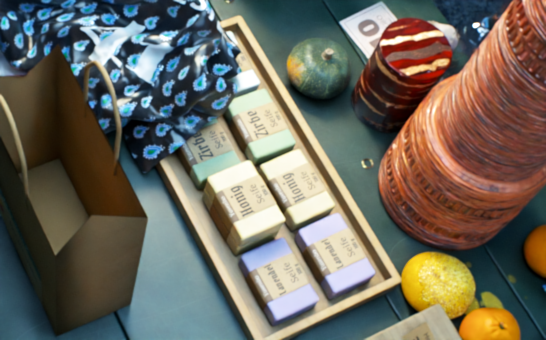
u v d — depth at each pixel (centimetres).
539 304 100.5
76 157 91.8
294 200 98.5
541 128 80.9
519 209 94.9
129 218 75.0
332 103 108.5
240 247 95.5
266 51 110.6
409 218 99.7
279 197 98.6
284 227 99.9
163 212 99.6
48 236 96.4
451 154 90.4
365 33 113.6
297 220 97.6
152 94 96.9
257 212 94.5
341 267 95.8
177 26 95.7
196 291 96.1
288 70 106.8
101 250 80.0
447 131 89.6
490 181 89.9
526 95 78.4
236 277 96.7
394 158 99.2
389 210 102.2
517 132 82.3
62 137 94.6
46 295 86.6
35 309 93.0
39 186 98.7
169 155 102.0
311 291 94.3
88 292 86.6
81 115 83.1
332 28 113.4
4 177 83.4
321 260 95.9
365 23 114.2
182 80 94.1
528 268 102.3
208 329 94.5
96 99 96.0
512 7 77.8
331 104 108.5
